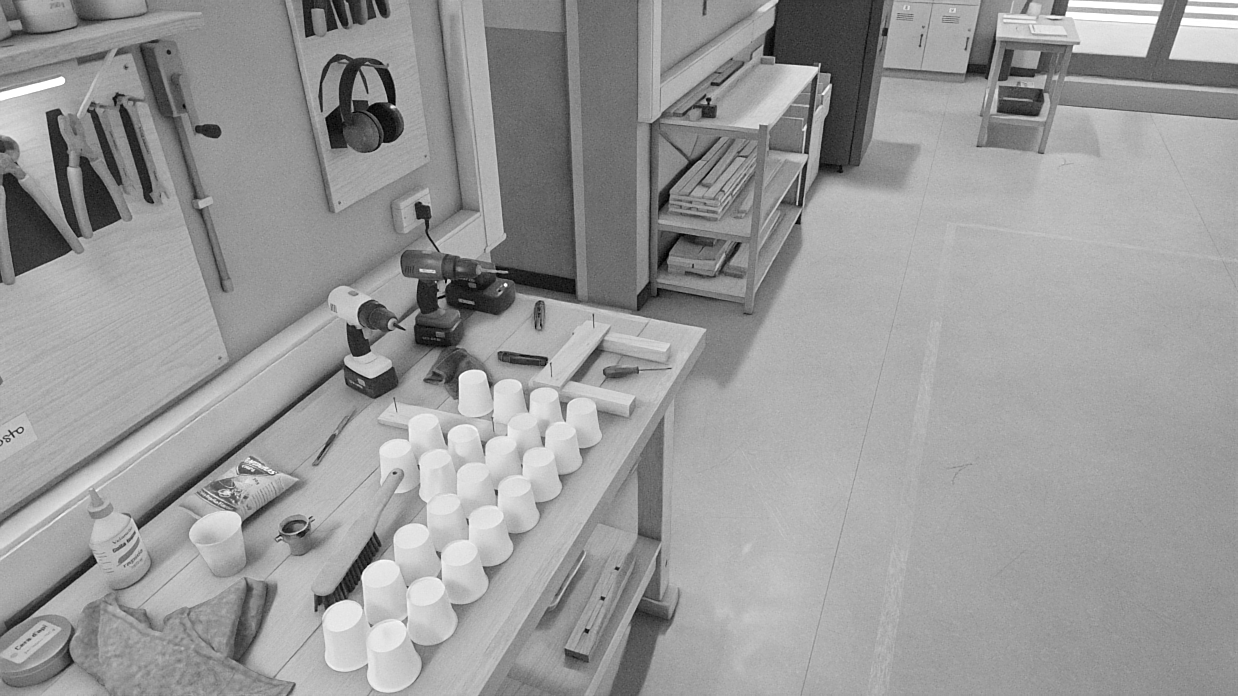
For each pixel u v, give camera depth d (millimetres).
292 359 1627
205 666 1069
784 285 3985
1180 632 2230
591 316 1930
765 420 3060
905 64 7306
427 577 1155
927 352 3455
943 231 4515
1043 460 2850
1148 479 2761
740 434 2989
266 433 1555
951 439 2954
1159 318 3681
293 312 1688
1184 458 2853
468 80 2019
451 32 1960
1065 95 6837
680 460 2867
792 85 3875
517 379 1704
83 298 1239
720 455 2888
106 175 1201
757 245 3561
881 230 4534
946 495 2703
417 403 1634
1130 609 2298
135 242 1302
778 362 3399
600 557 2084
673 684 2106
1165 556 2466
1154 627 2245
